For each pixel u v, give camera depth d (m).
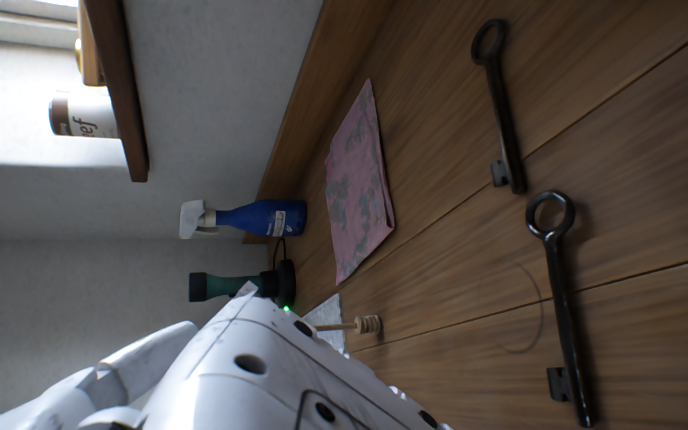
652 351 0.198
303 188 0.815
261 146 0.743
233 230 1.116
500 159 0.286
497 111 0.287
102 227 0.993
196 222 0.747
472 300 0.326
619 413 0.213
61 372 0.935
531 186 0.270
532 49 0.269
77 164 0.744
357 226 0.539
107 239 1.068
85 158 0.751
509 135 0.281
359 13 0.468
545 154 0.259
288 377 0.075
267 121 0.675
